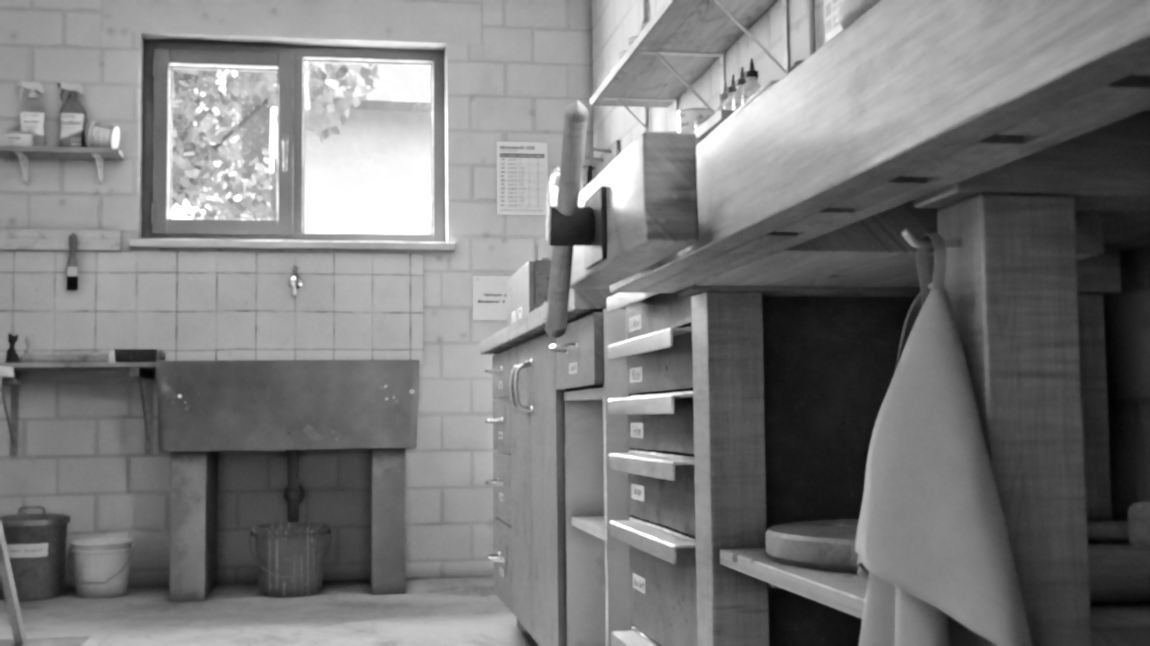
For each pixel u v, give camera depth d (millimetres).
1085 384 1666
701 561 1613
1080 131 734
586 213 1378
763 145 1050
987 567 837
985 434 897
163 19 5265
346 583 5128
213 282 5213
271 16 5336
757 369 1597
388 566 4804
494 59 5474
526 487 3296
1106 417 1667
